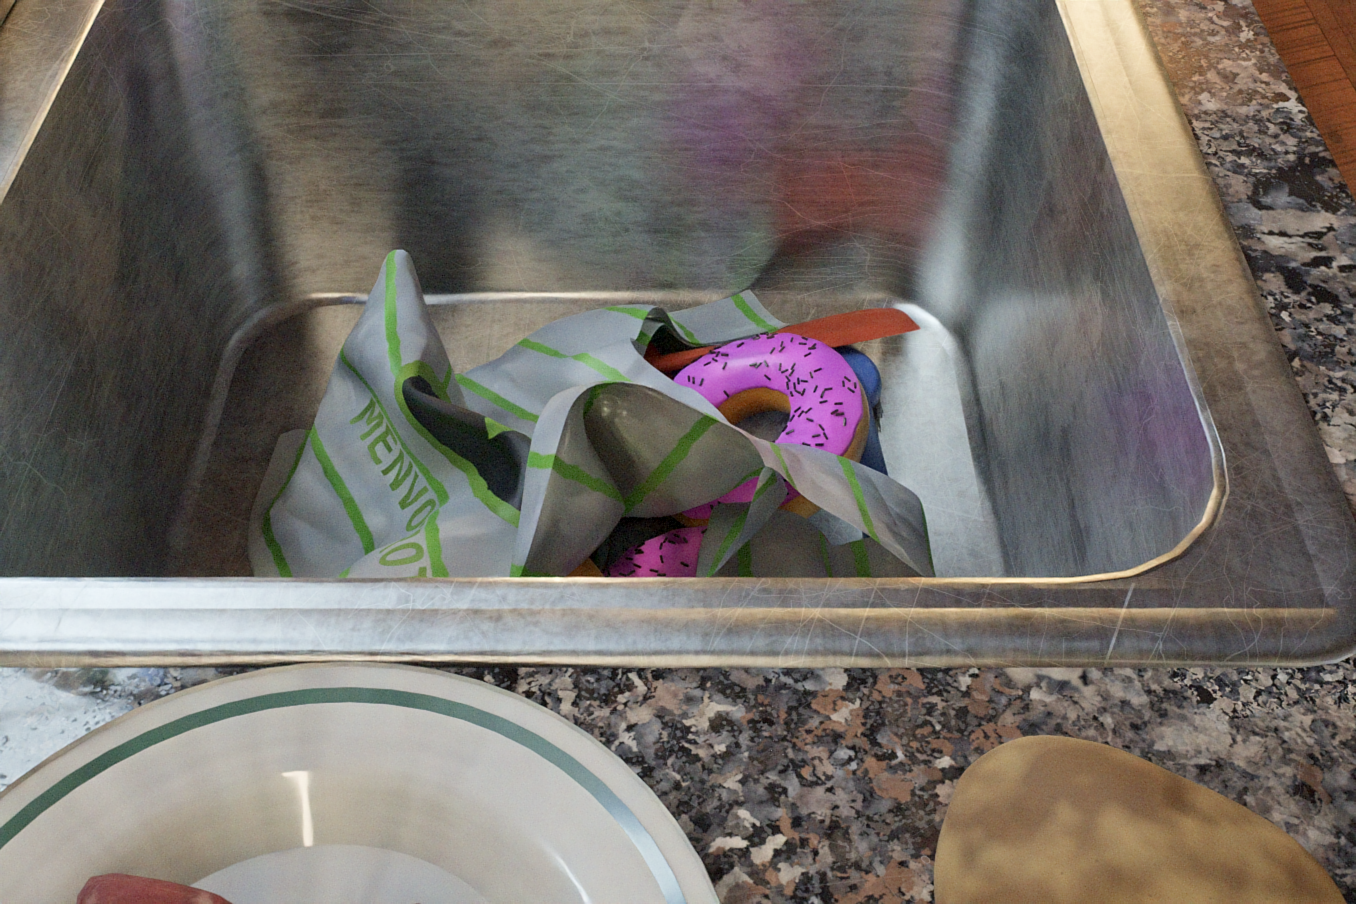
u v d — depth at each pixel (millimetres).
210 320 765
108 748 365
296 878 359
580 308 813
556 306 814
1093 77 606
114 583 424
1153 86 599
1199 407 476
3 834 349
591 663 407
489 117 748
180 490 713
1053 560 619
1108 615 417
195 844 358
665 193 777
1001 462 706
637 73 733
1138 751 390
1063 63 634
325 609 418
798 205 782
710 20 715
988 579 427
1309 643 410
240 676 377
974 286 766
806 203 782
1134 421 531
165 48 696
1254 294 511
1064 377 614
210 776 363
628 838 349
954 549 697
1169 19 641
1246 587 425
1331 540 435
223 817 361
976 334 764
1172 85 605
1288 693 403
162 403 695
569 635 410
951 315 794
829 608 419
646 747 390
